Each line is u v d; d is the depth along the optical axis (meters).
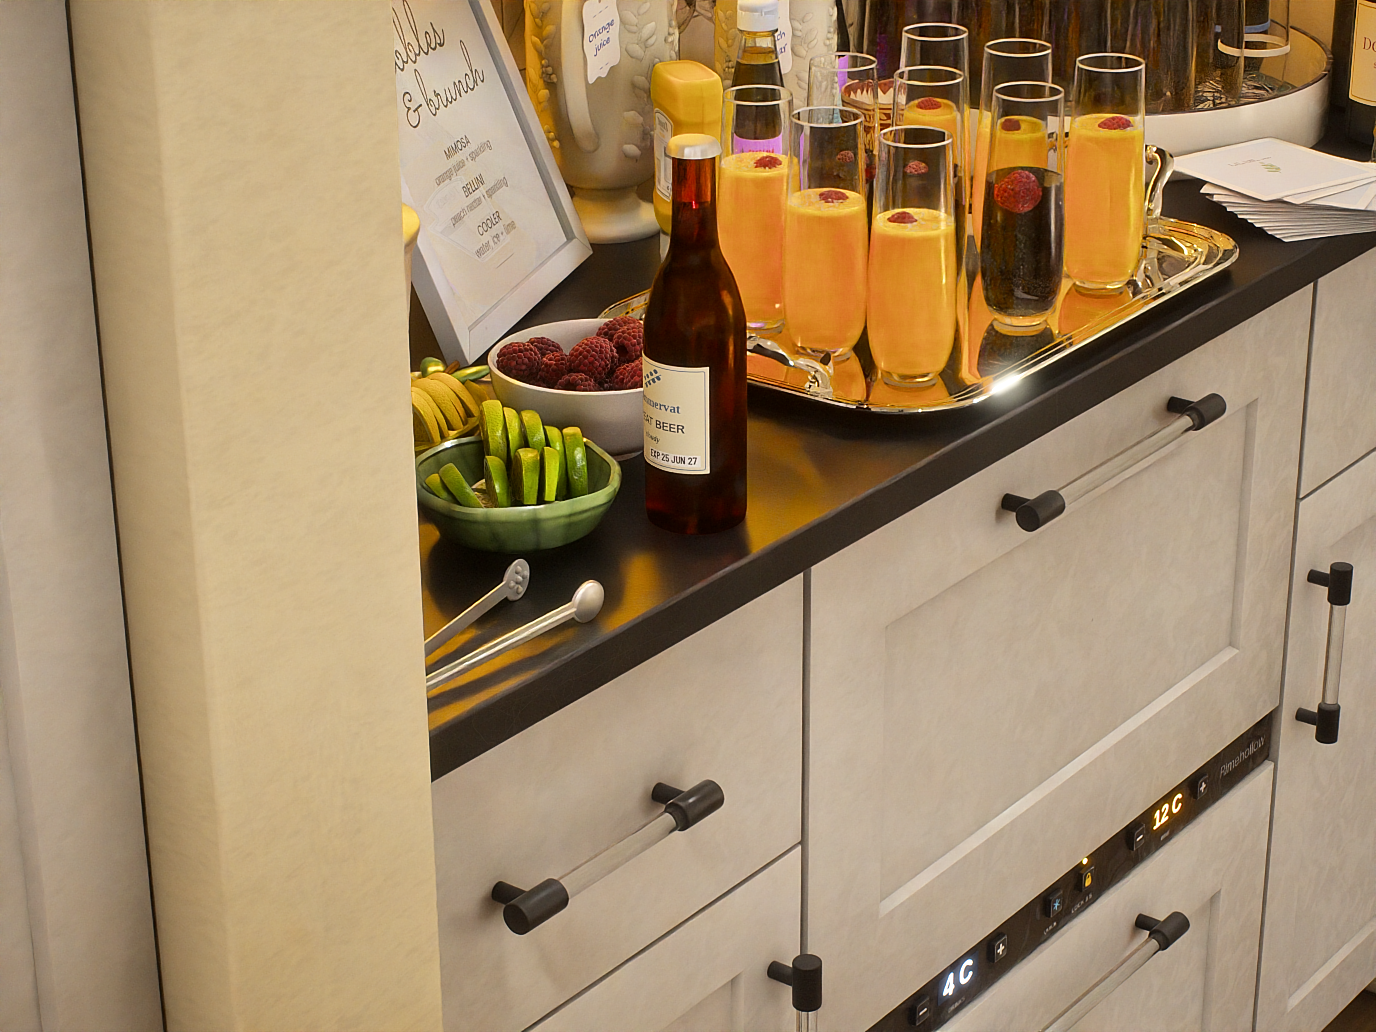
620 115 2.119
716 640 1.669
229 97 1.188
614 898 1.648
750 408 1.849
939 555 1.854
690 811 1.625
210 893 1.314
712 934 1.743
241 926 1.319
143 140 1.173
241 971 1.326
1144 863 2.238
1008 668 1.983
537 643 1.530
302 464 1.277
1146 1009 2.316
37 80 1.167
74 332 1.215
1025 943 2.104
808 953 1.842
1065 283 2.063
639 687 1.617
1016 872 2.053
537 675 1.498
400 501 1.337
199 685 1.268
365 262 1.279
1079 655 2.066
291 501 1.277
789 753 1.764
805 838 1.810
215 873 1.306
